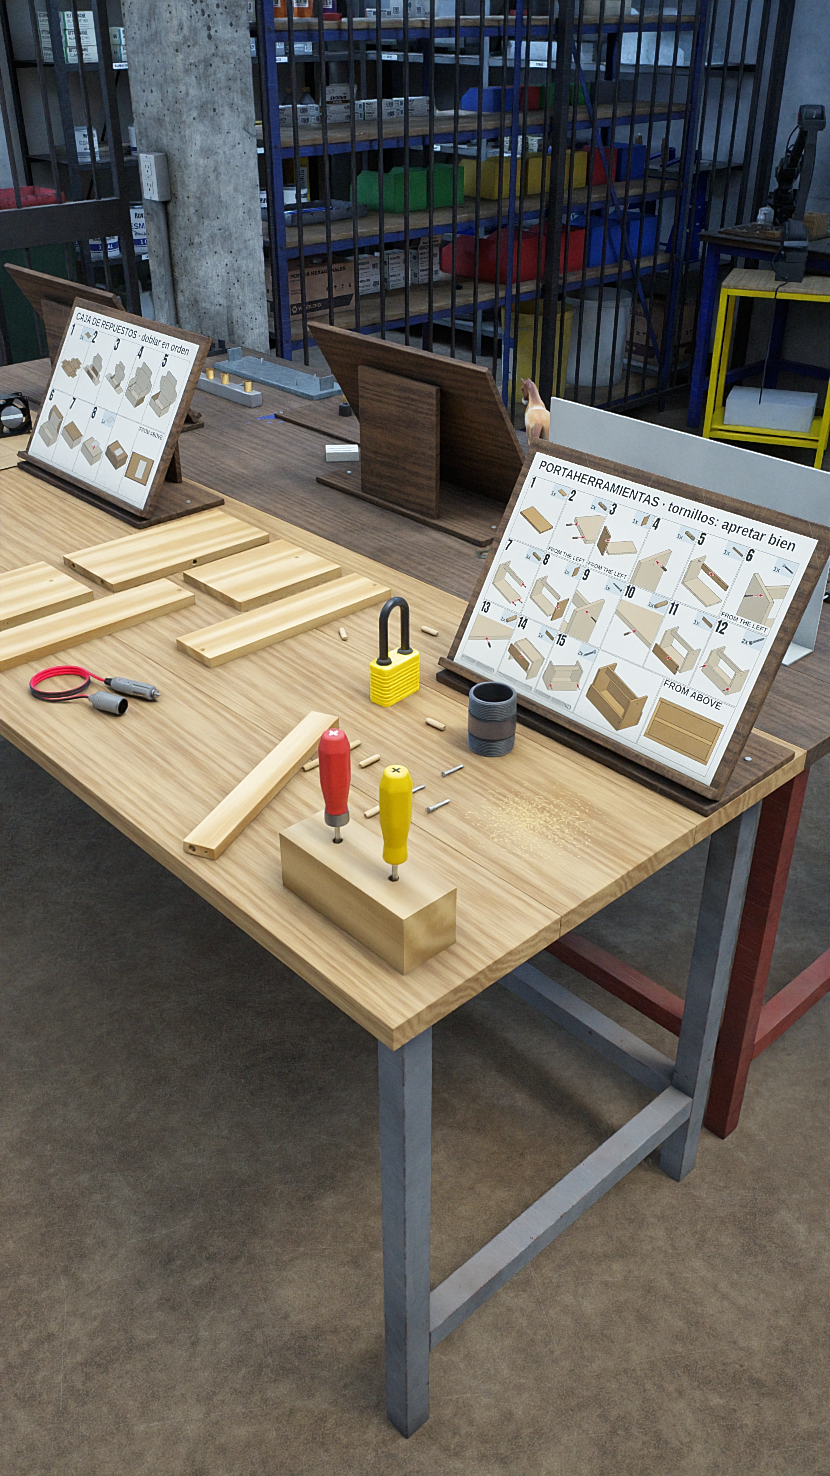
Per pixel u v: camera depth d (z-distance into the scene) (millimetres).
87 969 2309
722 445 1724
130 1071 2091
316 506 2235
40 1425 1573
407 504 2183
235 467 2419
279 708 1602
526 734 1546
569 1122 1996
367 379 2140
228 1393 1609
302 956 1189
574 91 4257
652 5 5341
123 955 2343
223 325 3594
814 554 1346
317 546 2073
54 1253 1788
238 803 1385
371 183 4220
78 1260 1778
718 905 1612
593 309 5062
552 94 4579
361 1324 1693
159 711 1595
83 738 1537
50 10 4941
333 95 4002
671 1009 1953
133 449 2179
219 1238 1810
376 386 2129
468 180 4534
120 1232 1819
